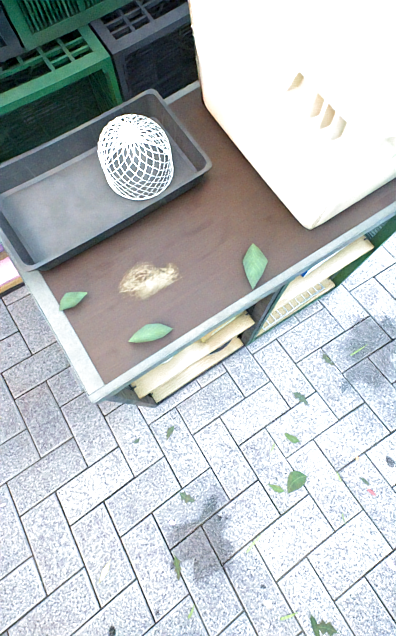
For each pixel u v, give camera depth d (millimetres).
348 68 352
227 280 615
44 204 666
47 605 1017
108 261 632
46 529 1068
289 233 641
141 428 1140
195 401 1162
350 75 352
